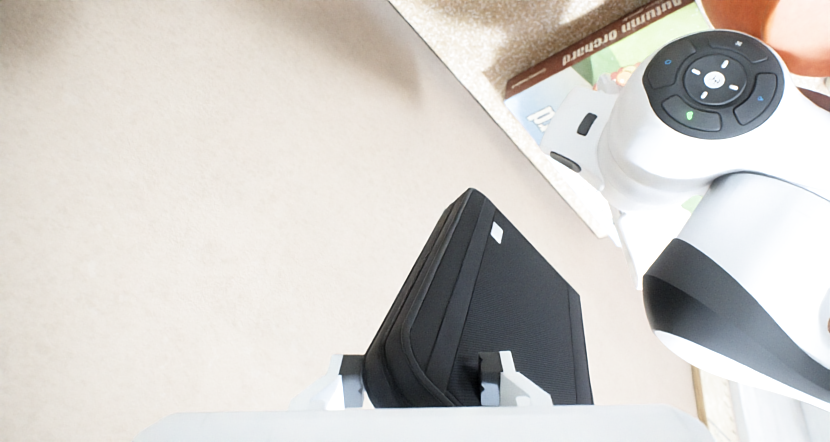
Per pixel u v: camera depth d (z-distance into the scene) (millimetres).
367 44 614
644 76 319
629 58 570
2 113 313
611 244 967
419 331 238
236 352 370
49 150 325
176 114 398
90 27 372
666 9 538
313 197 472
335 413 196
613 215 549
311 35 545
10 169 306
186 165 390
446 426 188
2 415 267
